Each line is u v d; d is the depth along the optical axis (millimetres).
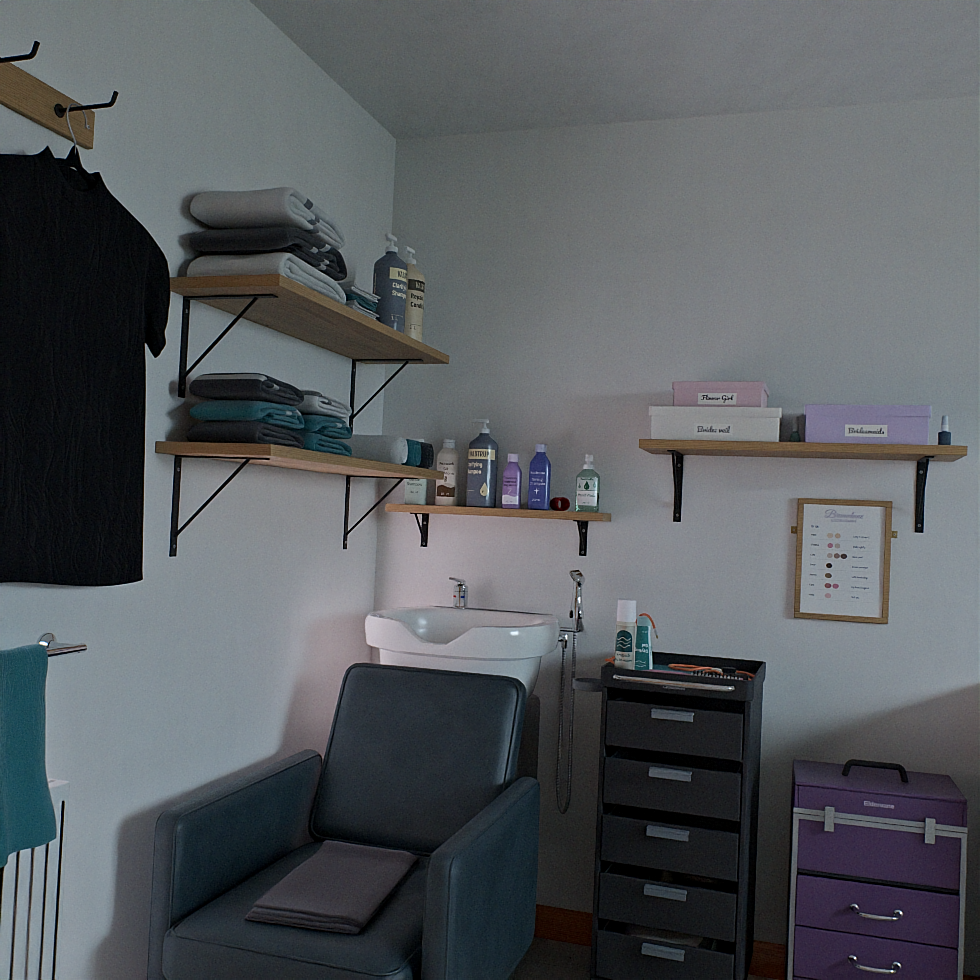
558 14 2373
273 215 2102
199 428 2099
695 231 2918
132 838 2065
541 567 3016
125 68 1961
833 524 2765
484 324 3101
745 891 2436
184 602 2209
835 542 2761
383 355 2866
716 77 2668
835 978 2376
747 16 2342
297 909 1914
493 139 3116
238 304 2228
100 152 1902
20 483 1663
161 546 2124
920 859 2346
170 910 1964
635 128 2983
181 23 2126
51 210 1695
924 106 2745
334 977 1772
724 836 2399
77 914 1915
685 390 2707
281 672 2630
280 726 2635
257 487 2484
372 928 1901
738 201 2885
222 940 1864
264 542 2525
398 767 2439
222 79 2278
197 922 1912
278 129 2520
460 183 3143
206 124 2225
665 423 2700
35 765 1657
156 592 2113
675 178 2942
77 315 1779
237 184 2352
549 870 2972
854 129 2798
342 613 2964
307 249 2163
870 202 2777
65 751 1868
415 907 2016
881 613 2719
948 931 2315
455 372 3123
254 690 2504
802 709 2778
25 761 1641
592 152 3020
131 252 1901
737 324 2872
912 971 2332
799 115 2844
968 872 2638
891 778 2498
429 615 2943
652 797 2459
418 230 3179
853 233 2787
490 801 2357
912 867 2350
